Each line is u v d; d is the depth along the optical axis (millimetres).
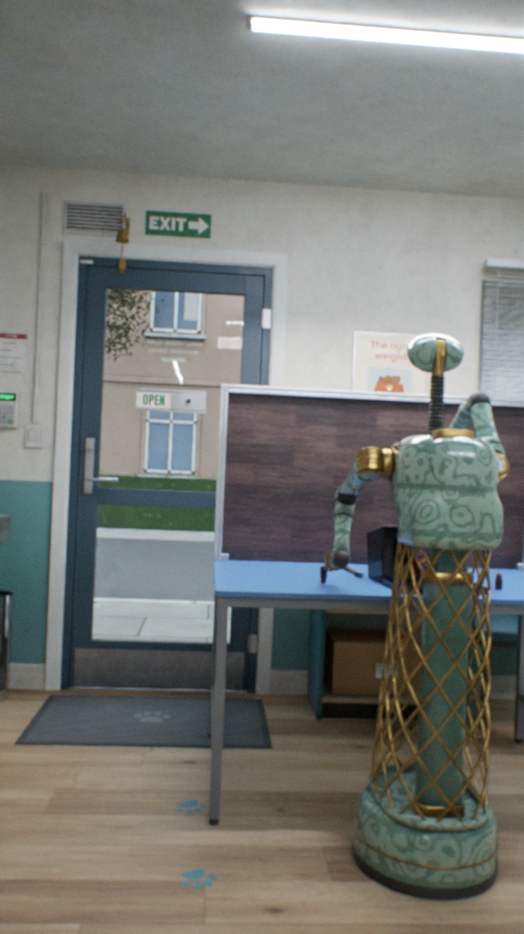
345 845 2175
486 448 1953
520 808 2472
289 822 2304
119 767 2671
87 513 3581
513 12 2250
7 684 3377
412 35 2351
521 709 3085
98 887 1905
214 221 3621
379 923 1802
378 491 3081
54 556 3554
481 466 1923
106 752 2806
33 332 3563
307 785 2584
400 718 1975
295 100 2835
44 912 1789
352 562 3073
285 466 3052
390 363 3671
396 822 1967
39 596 3564
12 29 2448
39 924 1742
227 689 3627
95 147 3328
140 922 1766
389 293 3679
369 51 2488
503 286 3812
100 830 2203
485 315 3664
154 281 3603
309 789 2552
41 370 3566
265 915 1814
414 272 3688
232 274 3645
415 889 1917
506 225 3719
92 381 3583
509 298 3848
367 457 2125
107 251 3573
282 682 3636
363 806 2077
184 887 1921
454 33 2361
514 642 3256
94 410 3584
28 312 3562
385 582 2481
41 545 3565
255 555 3042
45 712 3213
